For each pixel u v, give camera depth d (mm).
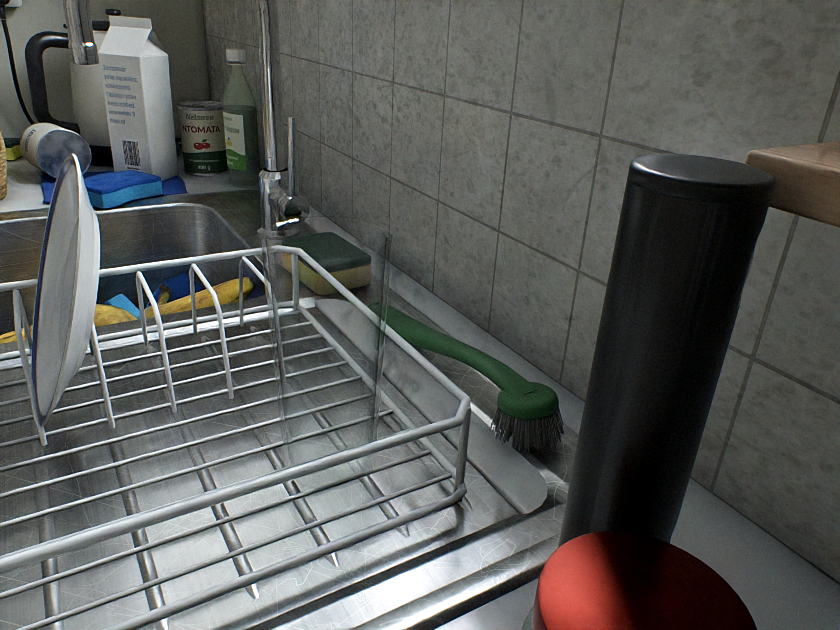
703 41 362
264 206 788
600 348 243
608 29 418
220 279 907
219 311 450
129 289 920
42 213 846
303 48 857
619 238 226
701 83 368
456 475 391
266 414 477
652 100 399
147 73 938
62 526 369
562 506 394
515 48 498
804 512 362
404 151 676
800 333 345
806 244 334
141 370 523
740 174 208
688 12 367
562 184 481
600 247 459
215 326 565
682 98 380
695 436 241
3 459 418
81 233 359
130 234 896
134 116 955
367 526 380
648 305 218
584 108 448
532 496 405
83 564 345
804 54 317
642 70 401
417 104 636
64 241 469
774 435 369
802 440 355
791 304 346
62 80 1186
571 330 502
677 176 202
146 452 431
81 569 324
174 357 544
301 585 340
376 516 388
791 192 221
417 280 703
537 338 541
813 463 352
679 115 384
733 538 380
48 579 318
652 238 211
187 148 1047
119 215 880
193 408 479
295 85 906
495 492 412
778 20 325
